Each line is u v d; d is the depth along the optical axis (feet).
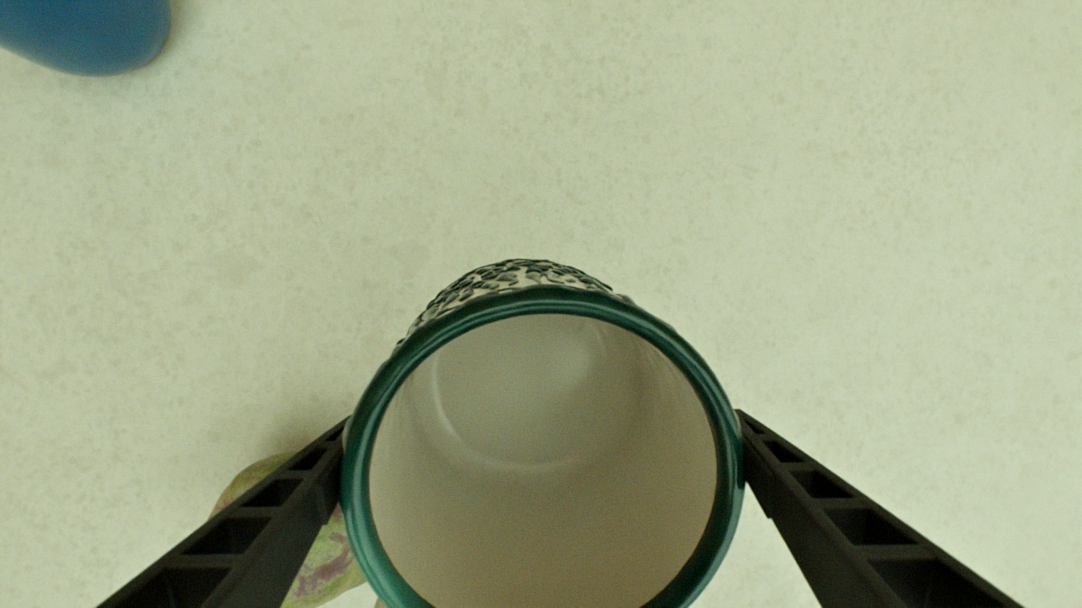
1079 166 1.074
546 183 1.013
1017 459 1.073
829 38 1.042
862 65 1.046
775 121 1.037
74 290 0.967
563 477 0.634
